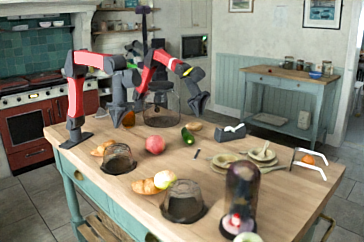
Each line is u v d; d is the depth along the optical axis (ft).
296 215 2.536
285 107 11.867
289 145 10.778
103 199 3.767
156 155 3.837
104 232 5.425
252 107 13.185
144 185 2.903
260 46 12.011
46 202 7.390
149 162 3.645
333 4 9.189
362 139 11.071
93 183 3.894
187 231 2.398
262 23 11.615
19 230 6.230
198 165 3.550
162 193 2.969
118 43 12.316
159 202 2.816
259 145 4.080
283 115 12.042
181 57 12.723
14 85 7.941
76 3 8.885
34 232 6.204
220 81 14.238
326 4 9.377
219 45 13.689
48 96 8.691
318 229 6.184
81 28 9.950
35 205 7.233
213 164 3.485
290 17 10.603
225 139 4.207
